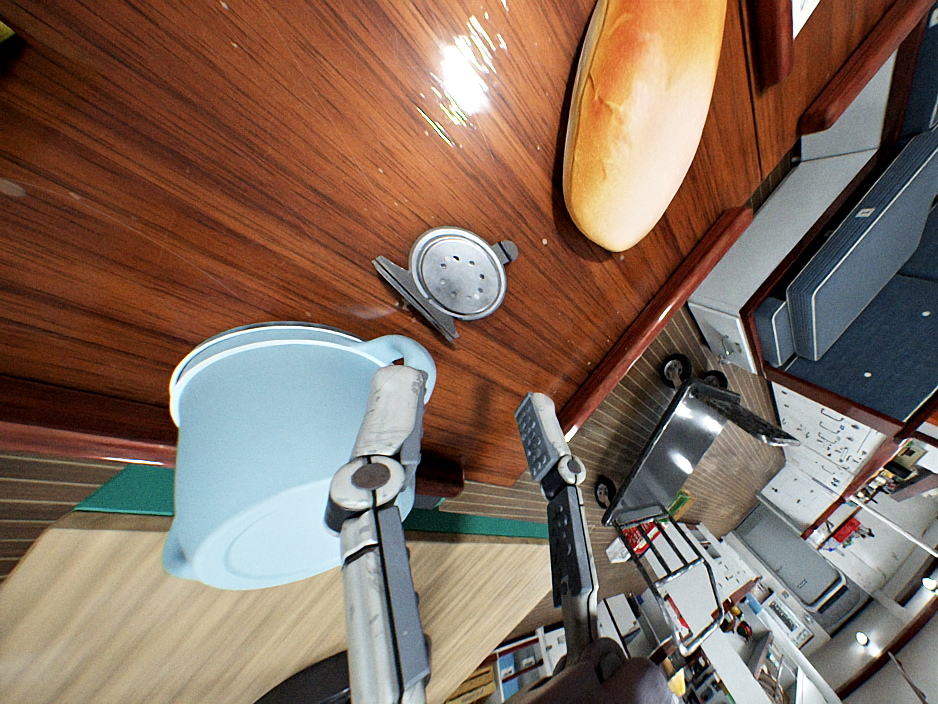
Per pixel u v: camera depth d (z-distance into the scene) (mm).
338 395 110
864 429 1737
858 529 4443
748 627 2989
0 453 523
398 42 114
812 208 1008
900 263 1052
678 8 117
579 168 143
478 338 195
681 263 257
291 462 84
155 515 180
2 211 91
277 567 90
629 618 3366
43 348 108
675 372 1347
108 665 200
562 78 146
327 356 124
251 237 120
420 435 66
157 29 89
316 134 115
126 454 116
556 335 227
